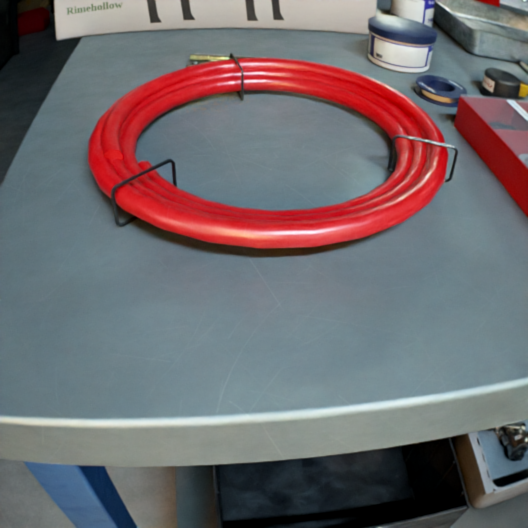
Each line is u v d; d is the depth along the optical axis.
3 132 2.326
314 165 0.382
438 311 0.280
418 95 0.483
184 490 0.918
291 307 0.280
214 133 0.413
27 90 2.693
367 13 0.596
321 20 0.605
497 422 0.267
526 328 0.270
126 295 0.284
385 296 0.287
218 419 0.231
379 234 0.326
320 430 0.243
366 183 0.367
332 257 0.310
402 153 0.369
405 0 0.619
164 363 0.252
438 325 0.272
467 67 0.561
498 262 0.310
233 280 0.294
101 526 0.376
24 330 0.262
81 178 0.366
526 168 0.339
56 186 0.359
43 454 0.242
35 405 0.229
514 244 0.323
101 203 0.344
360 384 0.245
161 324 0.270
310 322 0.273
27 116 2.439
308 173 0.374
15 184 0.362
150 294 0.285
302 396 0.240
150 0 0.585
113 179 0.318
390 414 0.241
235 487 0.917
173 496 1.103
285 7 0.595
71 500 0.338
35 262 0.301
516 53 0.587
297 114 0.440
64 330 0.264
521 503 0.861
